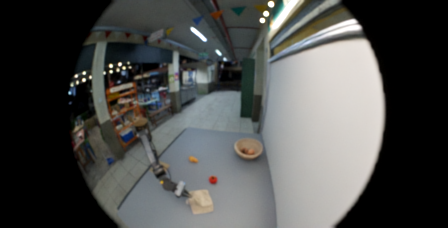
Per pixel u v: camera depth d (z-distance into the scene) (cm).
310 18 28.5
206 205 42.4
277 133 73.2
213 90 948.1
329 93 21.3
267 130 103.9
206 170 75.1
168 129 272.5
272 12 82.7
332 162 15.3
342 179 7.8
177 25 172.3
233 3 106.7
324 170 17.7
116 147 113.8
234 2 103.3
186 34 243.2
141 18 82.8
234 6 116.7
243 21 177.1
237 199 50.0
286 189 37.8
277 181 52.8
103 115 86.0
